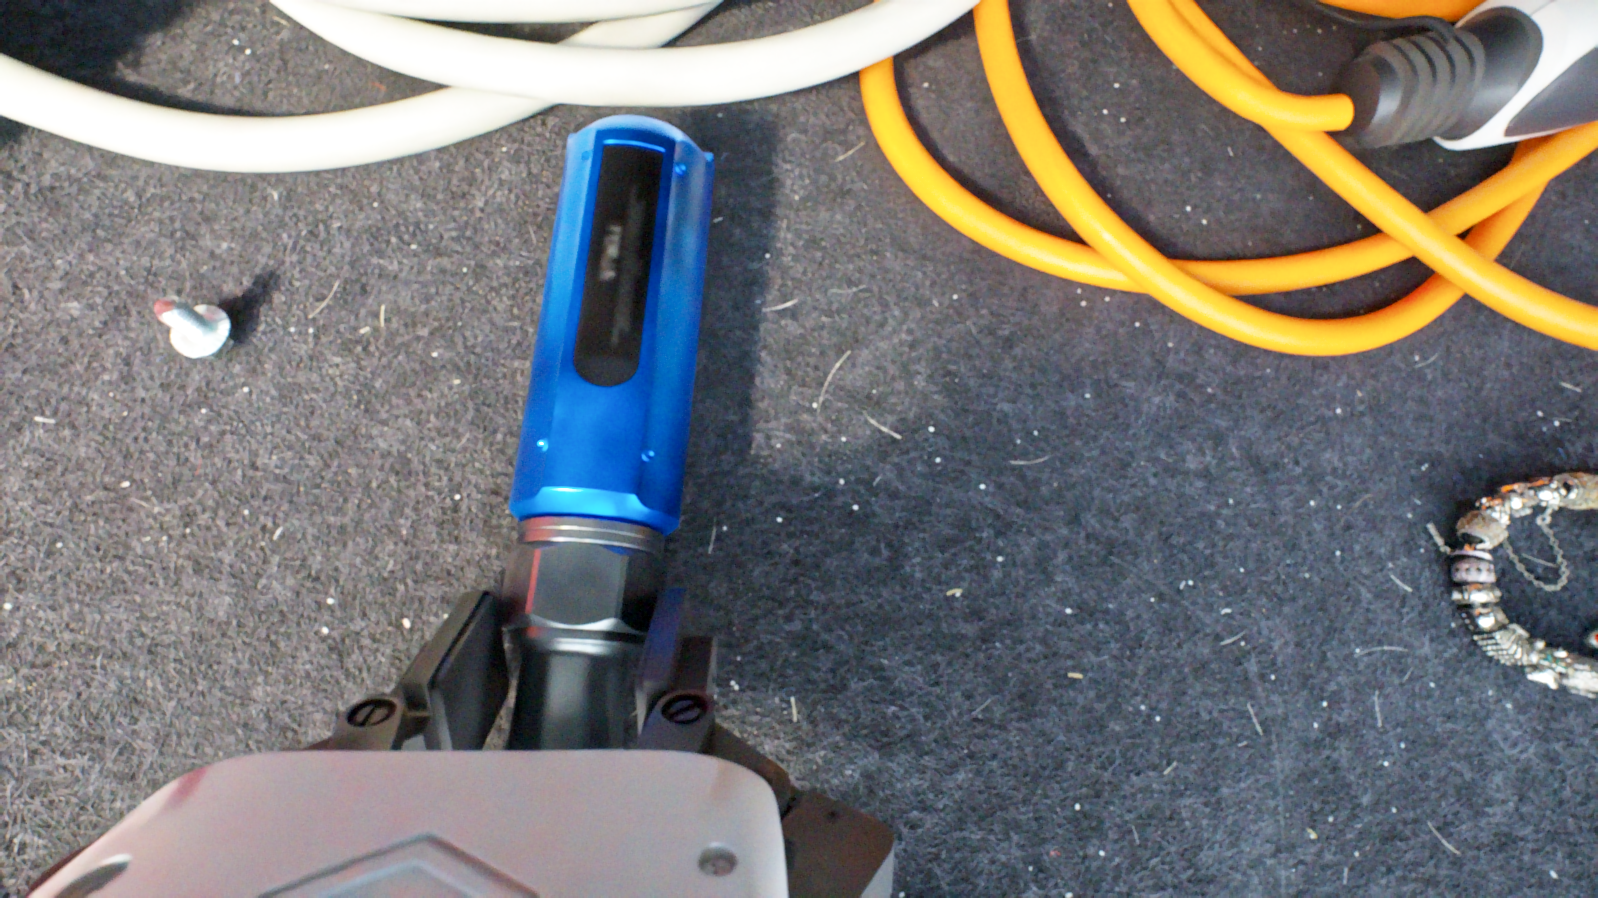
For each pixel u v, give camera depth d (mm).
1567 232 302
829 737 225
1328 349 265
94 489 225
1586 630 256
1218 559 251
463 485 235
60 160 253
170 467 229
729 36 291
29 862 200
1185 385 268
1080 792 227
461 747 182
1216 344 273
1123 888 221
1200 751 234
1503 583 258
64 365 234
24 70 243
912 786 223
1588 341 275
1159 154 294
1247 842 227
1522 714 246
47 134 255
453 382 244
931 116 289
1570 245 301
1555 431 277
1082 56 304
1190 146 297
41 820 202
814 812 151
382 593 225
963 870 218
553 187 266
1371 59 260
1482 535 252
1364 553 257
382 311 248
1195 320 262
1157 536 251
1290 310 280
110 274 244
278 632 219
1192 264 269
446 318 250
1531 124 266
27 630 214
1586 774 243
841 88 289
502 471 238
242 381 238
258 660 216
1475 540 254
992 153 287
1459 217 279
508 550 231
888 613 236
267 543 225
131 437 230
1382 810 233
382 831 116
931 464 251
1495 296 270
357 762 130
